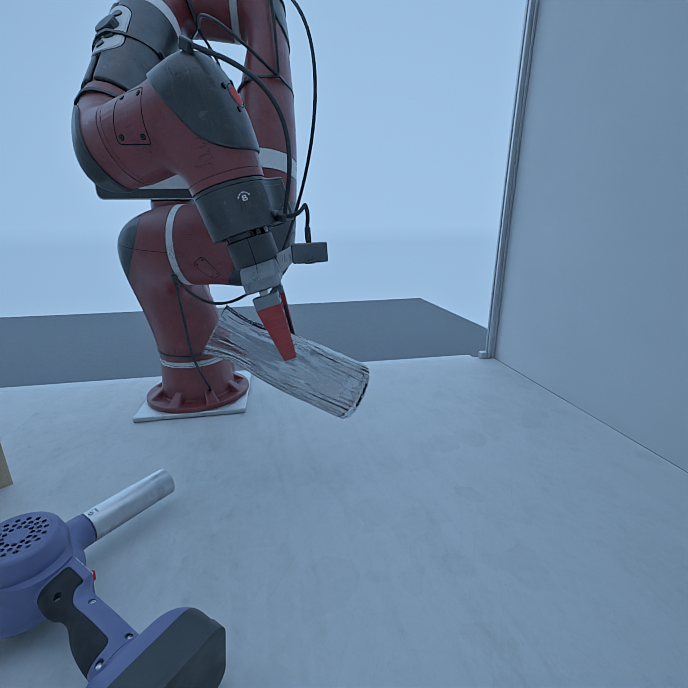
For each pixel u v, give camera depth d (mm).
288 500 514
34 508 511
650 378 612
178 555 432
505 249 961
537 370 877
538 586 391
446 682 312
